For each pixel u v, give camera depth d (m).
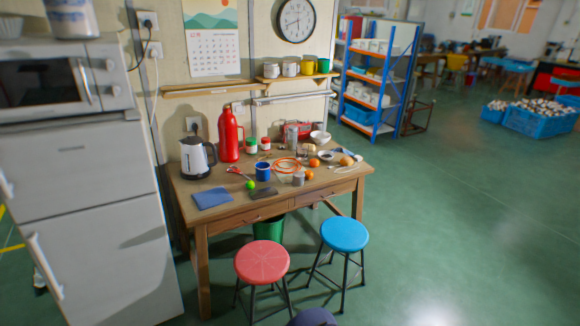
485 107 4.959
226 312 1.784
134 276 1.447
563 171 3.513
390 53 3.424
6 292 1.840
